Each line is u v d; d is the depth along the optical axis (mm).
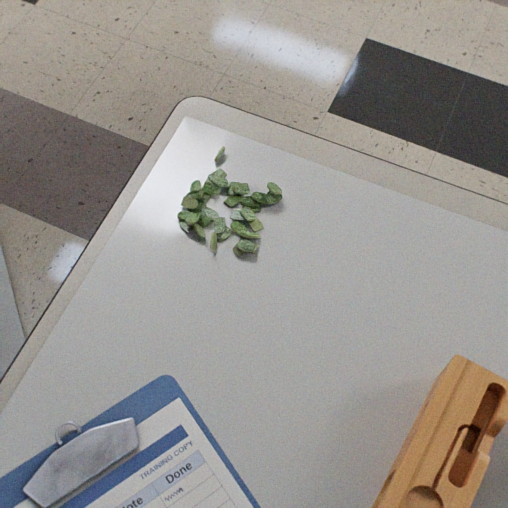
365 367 711
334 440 674
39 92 1834
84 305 736
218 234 778
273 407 688
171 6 2005
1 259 1523
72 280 751
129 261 763
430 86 1886
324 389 699
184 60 1905
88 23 1962
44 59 1891
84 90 1842
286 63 1911
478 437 633
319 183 821
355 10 2020
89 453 650
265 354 715
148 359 709
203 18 1986
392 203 810
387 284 758
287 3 2026
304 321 734
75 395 688
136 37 1941
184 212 790
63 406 682
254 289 751
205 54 1918
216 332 725
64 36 1935
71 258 1597
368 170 833
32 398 685
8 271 1576
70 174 1710
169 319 731
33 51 1904
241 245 764
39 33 1938
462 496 584
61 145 1752
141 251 769
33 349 711
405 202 811
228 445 669
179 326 727
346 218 798
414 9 2029
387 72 1906
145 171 823
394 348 722
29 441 665
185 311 736
